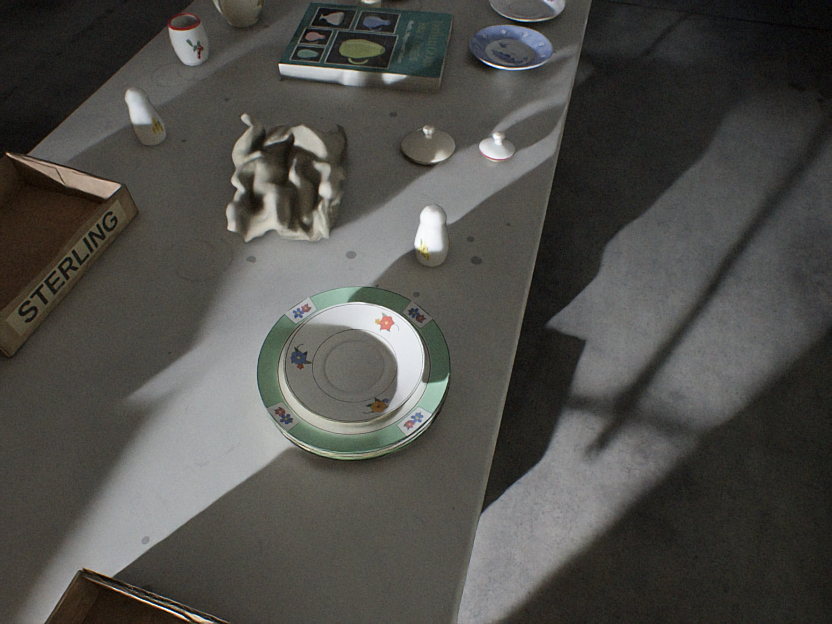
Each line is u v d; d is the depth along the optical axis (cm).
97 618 47.4
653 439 138.7
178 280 69.4
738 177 196.3
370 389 57.5
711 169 198.6
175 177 80.5
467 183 80.3
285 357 57.8
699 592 118.6
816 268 172.0
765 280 169.0
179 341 64.2
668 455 136.3
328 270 70.6
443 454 56.7
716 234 180.0
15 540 51.4
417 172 81.6
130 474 55.1
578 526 126.4
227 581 49.6
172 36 93.6
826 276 170.1
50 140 85.1
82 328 65.1
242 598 48.8
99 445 56.8
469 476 55.4
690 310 162.1
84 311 66.5
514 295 68.6
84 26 251.2
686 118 216.0
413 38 98.2
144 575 49.8
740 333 157.6
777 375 149.7
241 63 98.0
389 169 81.9
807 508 129.2
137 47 241.7
